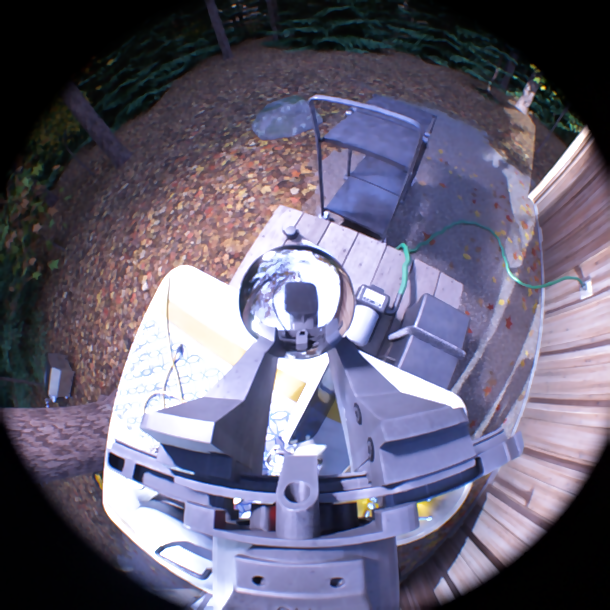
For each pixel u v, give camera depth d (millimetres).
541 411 831
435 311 664
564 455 399
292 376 365
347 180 1473
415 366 626
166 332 406
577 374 602
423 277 937
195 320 405
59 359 1335
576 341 706
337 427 338
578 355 642
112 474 312
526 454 738
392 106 938
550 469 441
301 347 81
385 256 977
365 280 956
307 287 76
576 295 793
